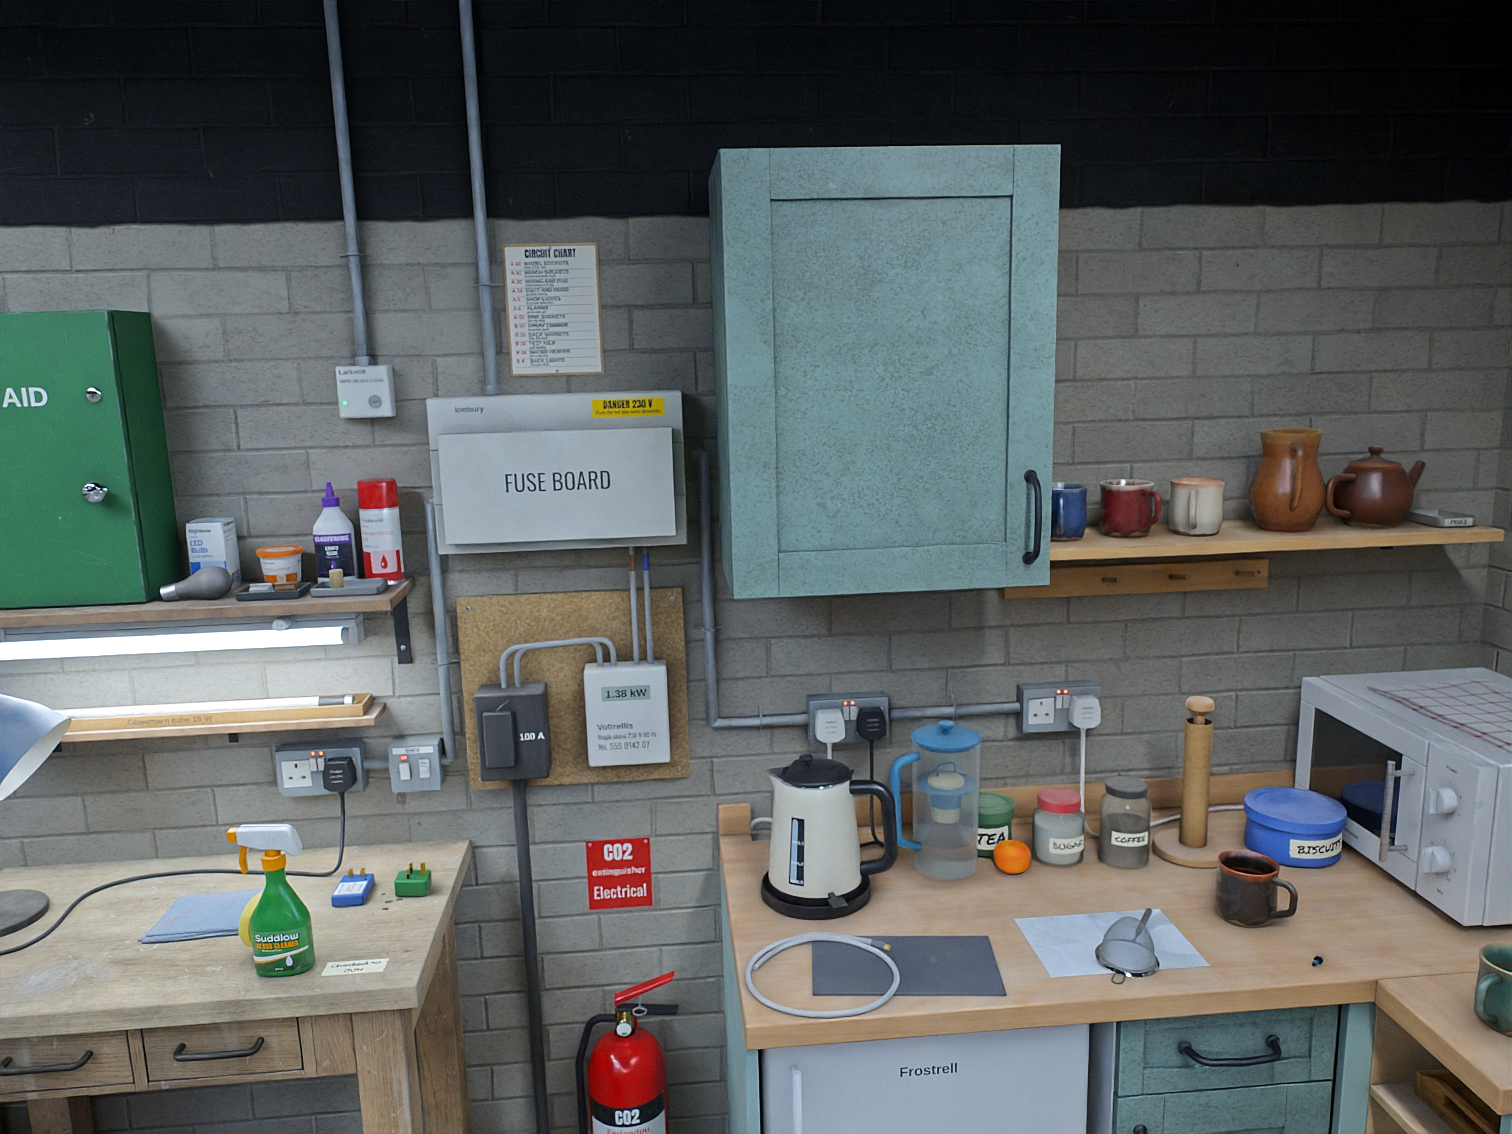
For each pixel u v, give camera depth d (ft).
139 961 5.528
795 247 5.365
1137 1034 5.297
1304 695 6.845
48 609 5.853
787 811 5.906
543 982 7.050
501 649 6.563
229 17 5.859
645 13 6.033
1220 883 5.752
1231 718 7.127
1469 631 7.159
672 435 6.197
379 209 6.101
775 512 5.574
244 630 5.995
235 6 5.851
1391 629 7.109
